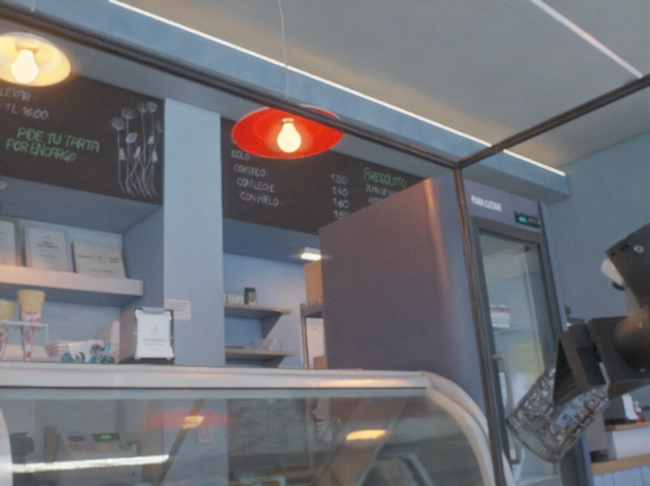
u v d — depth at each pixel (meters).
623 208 5.549
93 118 3.519
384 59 4.177
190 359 3.464
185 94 3.815
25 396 1.217
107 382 1.352
